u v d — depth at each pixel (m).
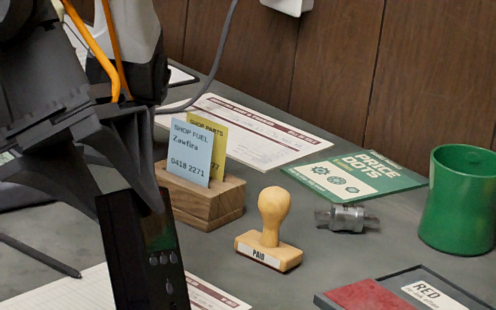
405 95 1.450
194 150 1.238
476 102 1.380
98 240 1.192
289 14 1.518
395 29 1.441
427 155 1.445
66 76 0.866
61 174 0.895
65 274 1.124
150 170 0.925
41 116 0.838
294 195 1.341
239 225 1.258
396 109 1.464
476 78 1.374
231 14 1.462
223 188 1.240
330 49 1.519
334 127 1.540
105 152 0.866
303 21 1.541
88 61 1.281
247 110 1.549
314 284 1.162
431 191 1.254
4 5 0.796
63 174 0.898
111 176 1.330
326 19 1.514
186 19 1.696
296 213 1.300
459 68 1.387
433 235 1.254
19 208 1.233
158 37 1.297
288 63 1.574
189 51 1.702
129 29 1.242
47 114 0.836
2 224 1.198
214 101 1.565
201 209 1.228
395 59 1.450
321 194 1.342
